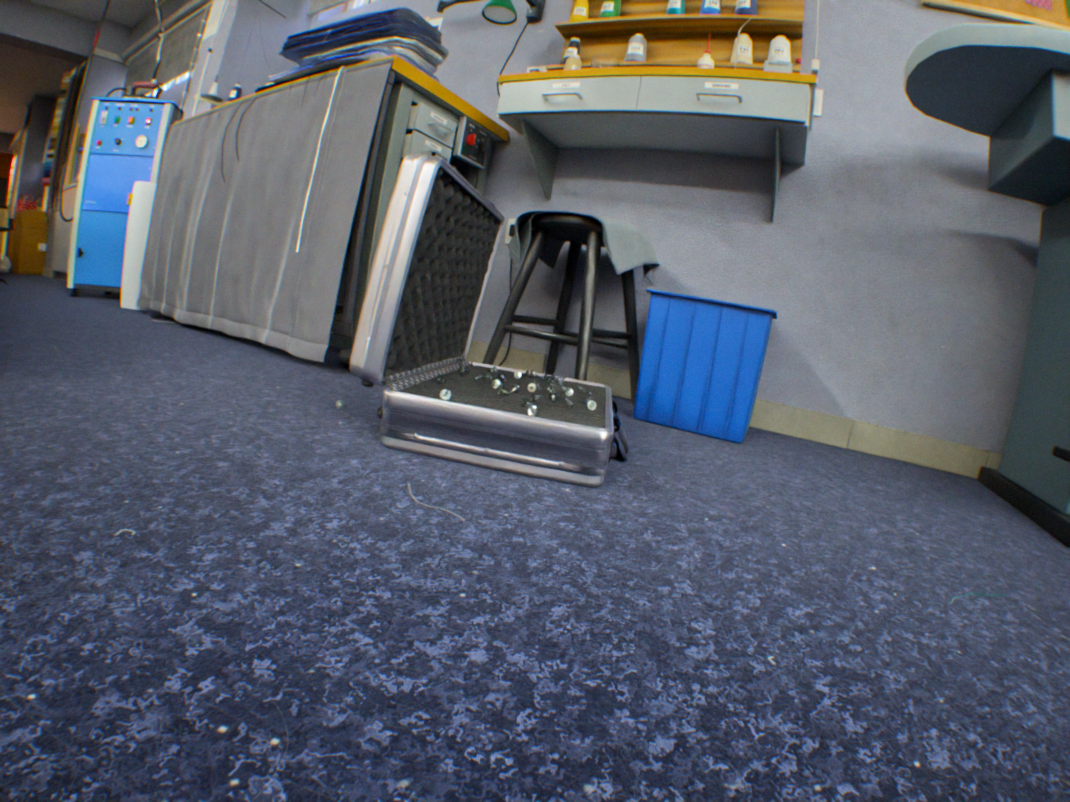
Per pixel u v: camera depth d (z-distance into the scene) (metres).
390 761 0.200
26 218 2.970
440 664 0.281
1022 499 0.805
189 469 0.460
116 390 0.655
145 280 1.585
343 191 1.090
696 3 1.267
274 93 1.232
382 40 1.148
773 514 0.651
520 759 0.218
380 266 0.632
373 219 1.178
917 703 0.273
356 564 0.373
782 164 1.242
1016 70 0.631
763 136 1.103
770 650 0.339
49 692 0.157
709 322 1.081
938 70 0.740
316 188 1.140
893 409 1.179
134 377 0.751
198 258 1.387
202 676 0.214
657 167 1.385
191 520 0.366
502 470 0.661
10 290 1.769
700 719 0.262
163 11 2.640
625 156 1.421
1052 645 0.333
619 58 1.383
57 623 0.201
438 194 0.667
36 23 2.247
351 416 0.794
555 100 1.203
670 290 1.404
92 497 0.345
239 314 1.296
